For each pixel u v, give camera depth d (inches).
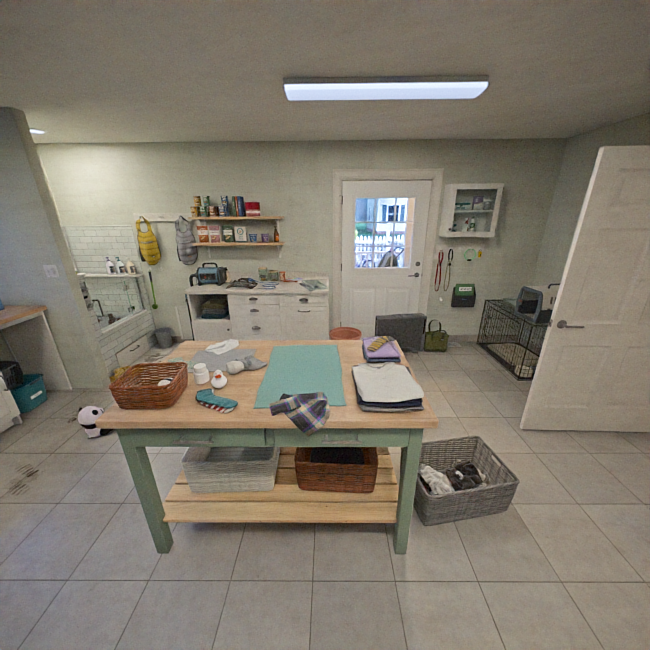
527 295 121.82
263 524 65.75
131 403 48.08
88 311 113.27
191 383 56.15
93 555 60.00
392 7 44.77
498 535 63.15
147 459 53.38
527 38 53.01
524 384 118.56
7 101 80.21
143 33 50.70
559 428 92.59
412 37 52.45
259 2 43.51
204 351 68.91
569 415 90.68
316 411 46.96
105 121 97.84
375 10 45.41
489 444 87.99
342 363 63.23
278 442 49.05
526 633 48.42
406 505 54.58
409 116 95.13
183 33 50.79
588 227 71.04
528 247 140.67
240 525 65.57
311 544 61.69
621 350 82.19
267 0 43.11
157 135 115.46
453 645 47.12
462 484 67.40
